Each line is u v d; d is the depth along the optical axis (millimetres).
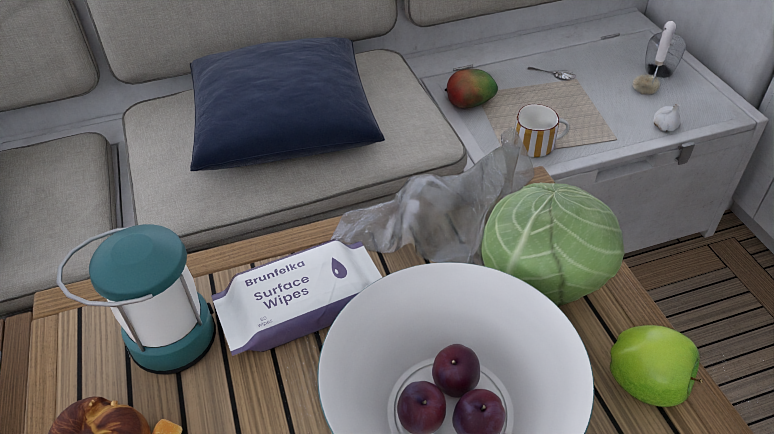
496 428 606
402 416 621
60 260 1220
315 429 673
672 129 1491
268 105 1235
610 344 731
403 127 1350
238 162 1227
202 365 729
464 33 1782
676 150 1499
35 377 725
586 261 671
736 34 1601
